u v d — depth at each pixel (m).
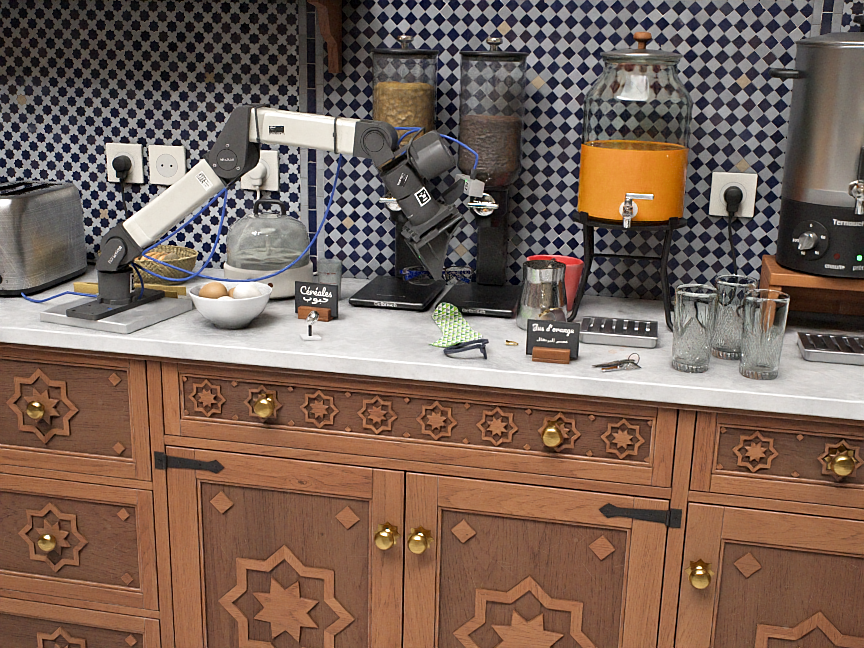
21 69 2.283
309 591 1.867
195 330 1.828
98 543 1.936
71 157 2.313
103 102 2.263
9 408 1.900
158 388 1.815
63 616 1.987
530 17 2.031
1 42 2.277
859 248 1.766
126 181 2.291
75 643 2.002
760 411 1.592
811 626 1.681
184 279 1.821
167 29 2.191
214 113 2.217
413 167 1.767
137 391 1.826
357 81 2.135
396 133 1.790
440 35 2.076
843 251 1.772
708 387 1.593
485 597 1.791
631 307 2.055
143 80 2.231
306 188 2.217
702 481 1.652
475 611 1.802
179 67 2.207
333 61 2.108
